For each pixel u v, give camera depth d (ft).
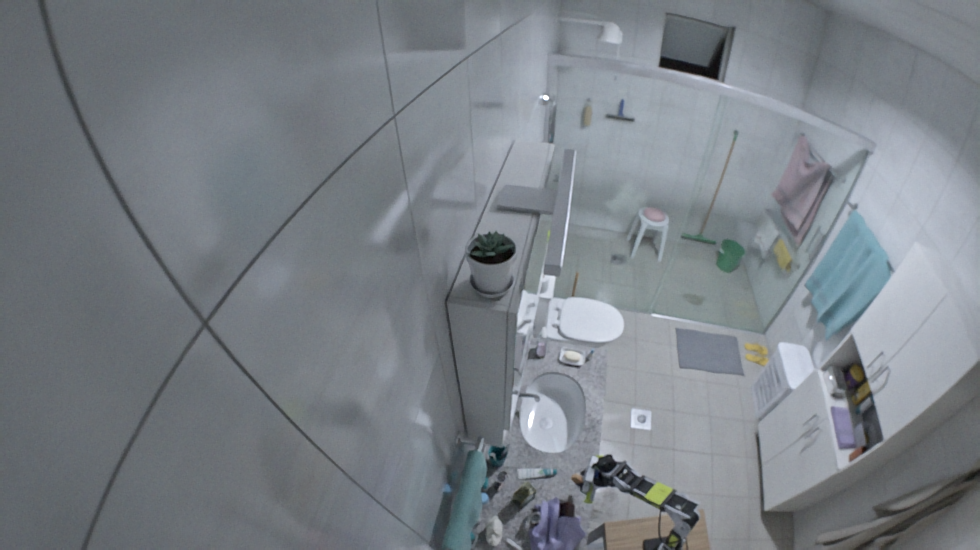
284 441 0.951
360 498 1.493
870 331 4.034
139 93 0.379
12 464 0.235
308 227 0.929
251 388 0.804
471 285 2.296
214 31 0.468
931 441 2.749
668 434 7.781
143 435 0.503
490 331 2.401
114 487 0.428
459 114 1.926
